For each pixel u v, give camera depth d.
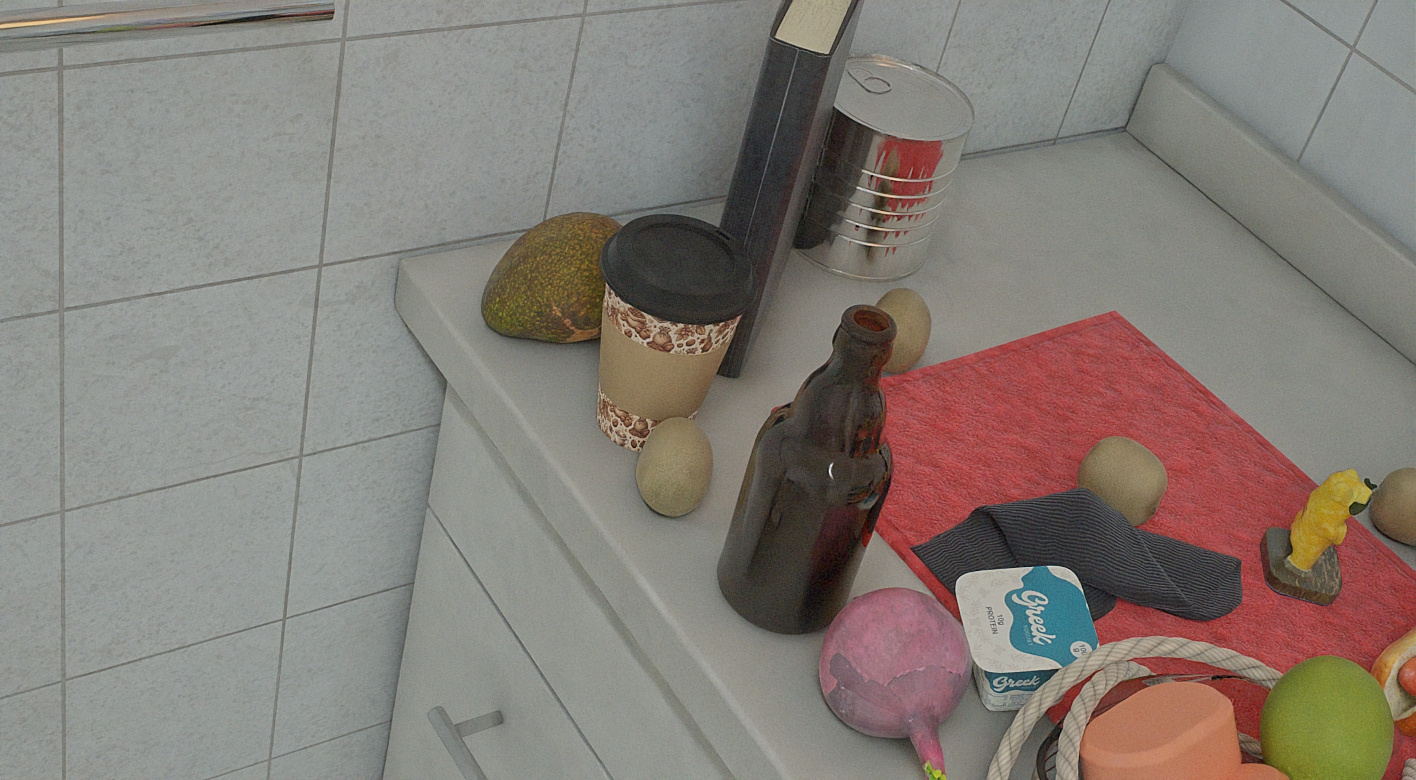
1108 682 0.855
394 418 1.187
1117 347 1.182
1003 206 1.297
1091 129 1.410
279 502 1.178
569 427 1.008
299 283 1.070
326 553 1.235
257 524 1.180
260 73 0.963
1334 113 1.291
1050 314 1.203
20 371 1.000
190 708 1.260
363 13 0.975
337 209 1.050
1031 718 0.857
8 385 1.002
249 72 0.959
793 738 0.869
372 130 1.028
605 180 1.155
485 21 1.023
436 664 1.276
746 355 1.070
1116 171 1.374
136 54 0.916
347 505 1.216
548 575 1.103
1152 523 1.049
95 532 1.107
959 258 1.231
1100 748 0.813
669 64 1.121
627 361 0.962
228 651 1.244
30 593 1.109
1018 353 1.152
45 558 1.098
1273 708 0.831
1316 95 1.300
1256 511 1.080
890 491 1.020
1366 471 1.144
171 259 1.008
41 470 1.053
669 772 1.027
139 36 0.810
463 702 1.250
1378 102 1.259
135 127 0.942
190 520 1.145
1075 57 1.341
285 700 1.312
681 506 0.951
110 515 1.105
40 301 0.978
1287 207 1.313
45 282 0.972
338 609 1.280
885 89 1.162
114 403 1.051
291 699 1.315
